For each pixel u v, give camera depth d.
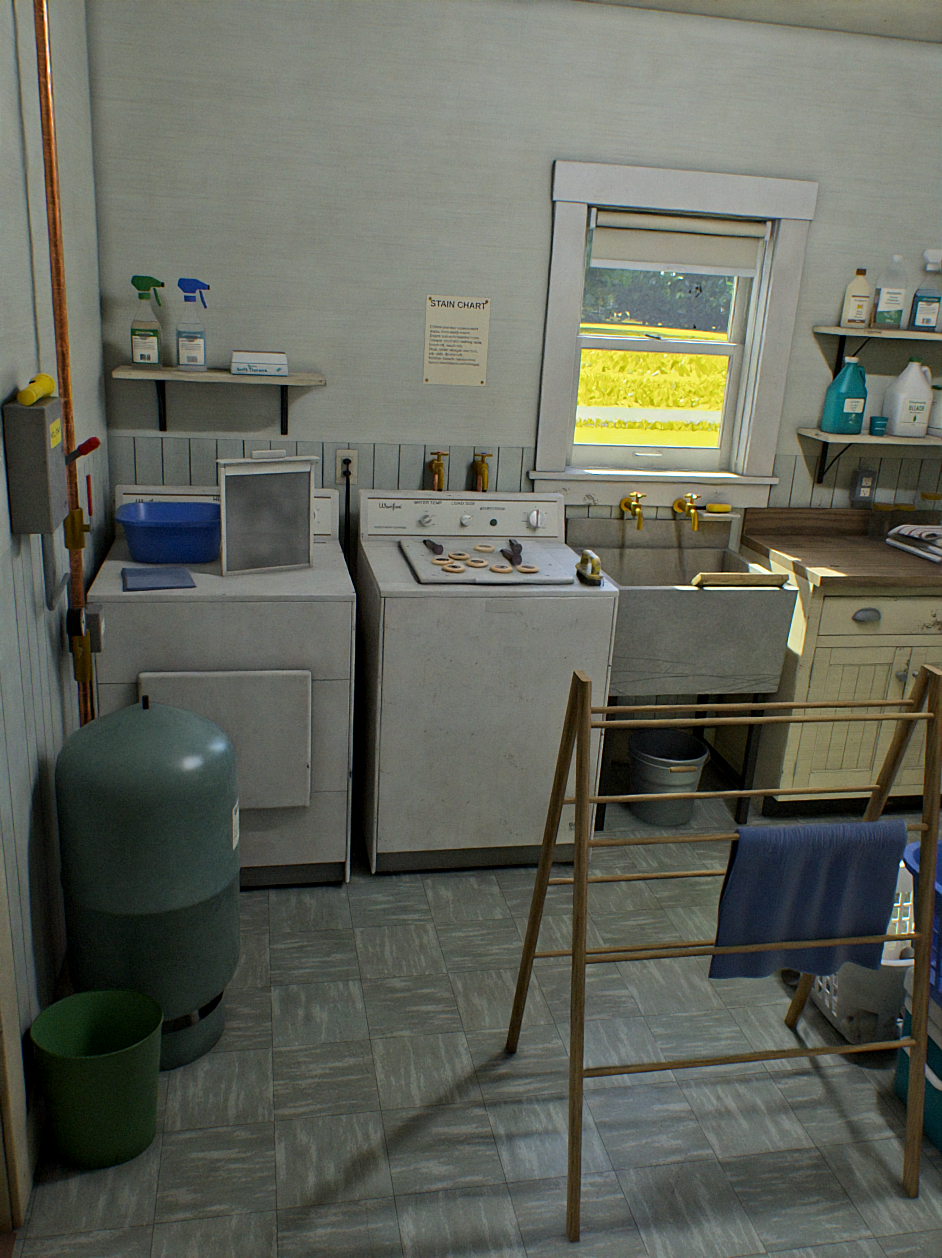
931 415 3.735
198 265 3.215
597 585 3.038
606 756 3.447
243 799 2.909
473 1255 1.961
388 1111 2.289
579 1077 1.970
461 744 3.061
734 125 3.388
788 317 3.607
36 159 2.256
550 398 3.537
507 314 3.441
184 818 2.156
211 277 3.233
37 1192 2.039
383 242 3.296
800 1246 2.020
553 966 2.813
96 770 2.116
